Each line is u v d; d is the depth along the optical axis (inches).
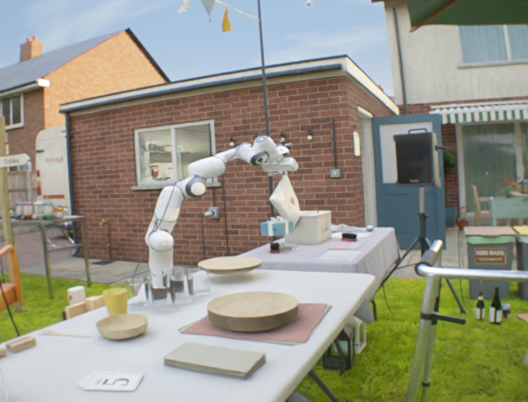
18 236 353.45
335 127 173.39
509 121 282.22
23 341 38.78
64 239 324.25
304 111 178.29
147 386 31.48
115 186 223.18
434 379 77.07
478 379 74.43
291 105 180.44
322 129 175.68
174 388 31.14
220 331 43.64
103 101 215.77
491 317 103.50
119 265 213.74
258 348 38.86
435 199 211.65
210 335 42.54
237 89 190.28
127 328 44.72
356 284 60.25
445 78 295.43
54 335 42.96
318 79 174.80
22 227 374.79
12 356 36.84
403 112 310.50
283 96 181.62
